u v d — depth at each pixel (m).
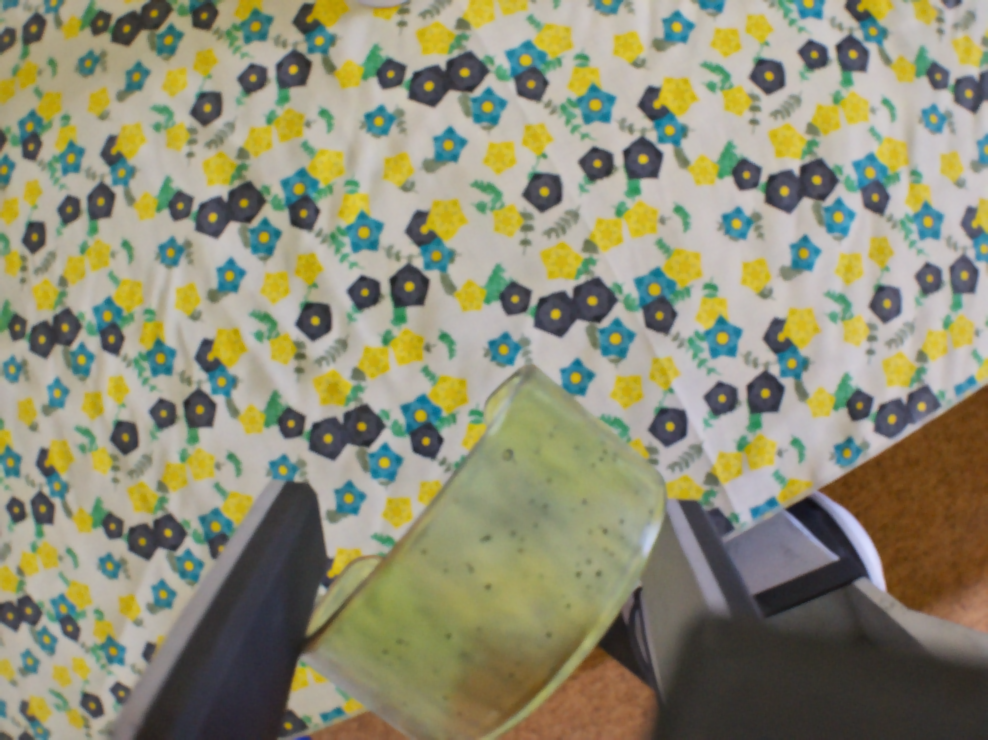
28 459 0.381
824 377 0.349
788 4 0.333
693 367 0.353
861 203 0.340
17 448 0.381
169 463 0.375
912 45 0.330
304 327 0.363
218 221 0.362
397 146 0.353
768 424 0.353
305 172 0.357
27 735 0.401
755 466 0.355
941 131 0.333
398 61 0.349
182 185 0.361
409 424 0.364
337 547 0.372
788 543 0.381
